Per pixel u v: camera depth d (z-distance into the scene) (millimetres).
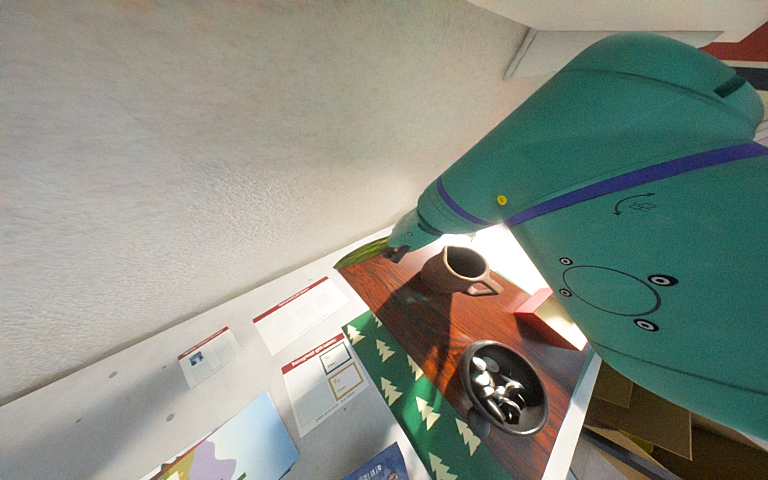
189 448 252
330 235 460
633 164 70
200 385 300
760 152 59
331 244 507
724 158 60
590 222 77
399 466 238
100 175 147
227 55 134
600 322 80
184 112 145
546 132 90
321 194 317
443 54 234
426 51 218
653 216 64
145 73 121
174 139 155
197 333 352
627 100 69
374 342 364
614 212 71
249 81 152
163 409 277
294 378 314
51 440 249
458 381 329
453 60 250
